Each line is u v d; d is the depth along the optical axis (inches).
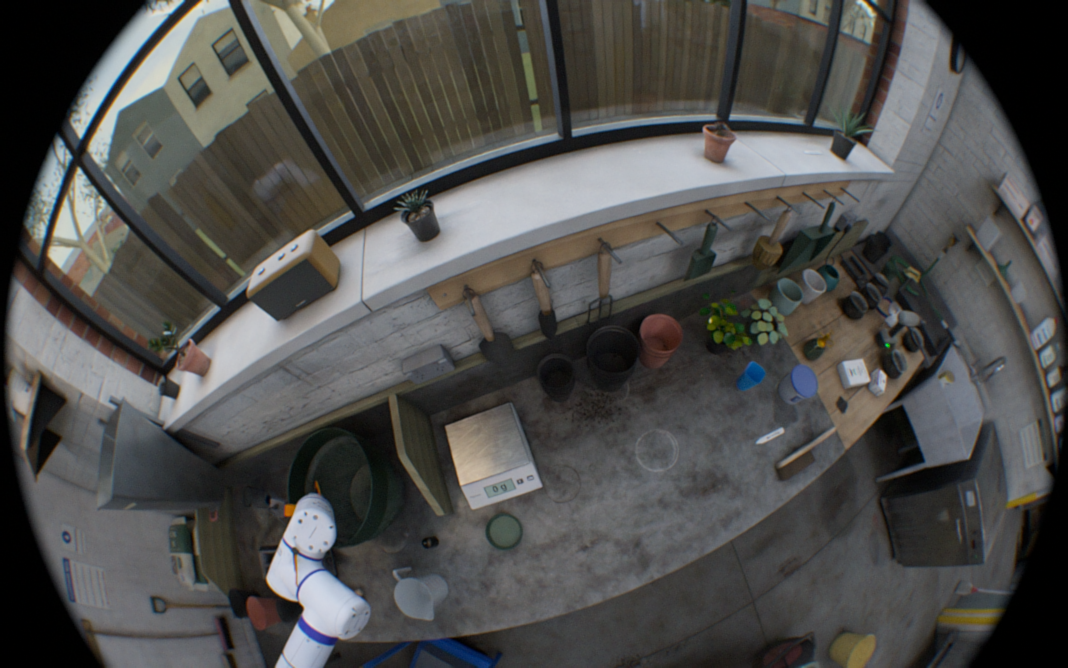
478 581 29.21
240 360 19.37
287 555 16.20
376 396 31.53
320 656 12.14
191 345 17.72
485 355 30.44
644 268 29.14
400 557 31.20
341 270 21.21
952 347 27.06
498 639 50.52
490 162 22.54
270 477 37.93
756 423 32.14
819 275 35.01
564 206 20.15
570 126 21.43
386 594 29.04
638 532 29.46
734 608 45.36
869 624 28.71
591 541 29.73
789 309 35.88
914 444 41.34
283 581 15.02
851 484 49.88
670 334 35.01
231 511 35.24
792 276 40.38
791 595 42.67
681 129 23.54
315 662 11.58
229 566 28.52
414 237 21.17
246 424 26.77
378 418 34.78
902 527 33.25
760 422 32.08
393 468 31.99
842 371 31.30
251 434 28.88
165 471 16.31
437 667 40.84
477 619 27.08
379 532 28.00
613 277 28.87
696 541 27.78
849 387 30.70
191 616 29.77
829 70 14.69
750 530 52.80
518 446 32.82
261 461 33.56
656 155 22.33
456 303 23.73
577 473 33.41
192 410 18.92
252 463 33.08
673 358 37.66
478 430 34.23
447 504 32.46
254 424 27.47
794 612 40.23
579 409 36.67
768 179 20.28
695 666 40.50
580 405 36.87
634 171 21.36
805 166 20.77
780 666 28.54
